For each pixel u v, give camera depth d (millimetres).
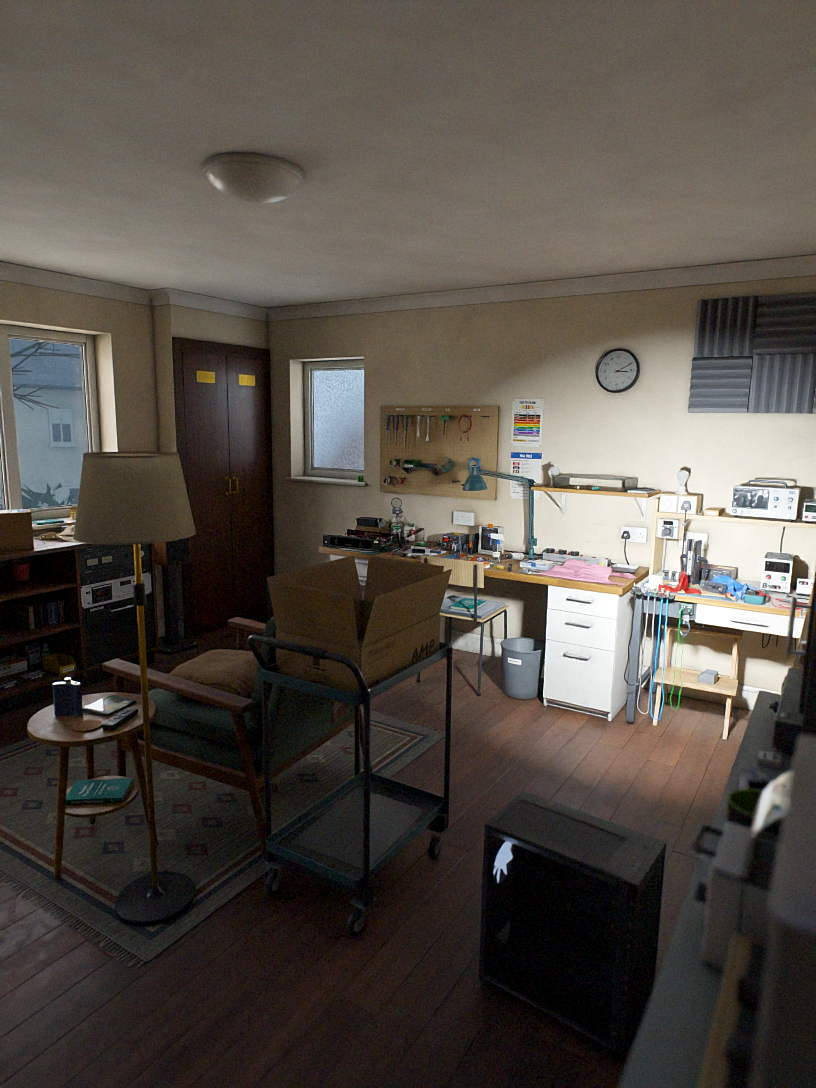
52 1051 1748
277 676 2164
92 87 1784
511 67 1654
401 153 2195
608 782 3098
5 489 4227
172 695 2860
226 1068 1709
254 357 5302
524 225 2978
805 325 3509
